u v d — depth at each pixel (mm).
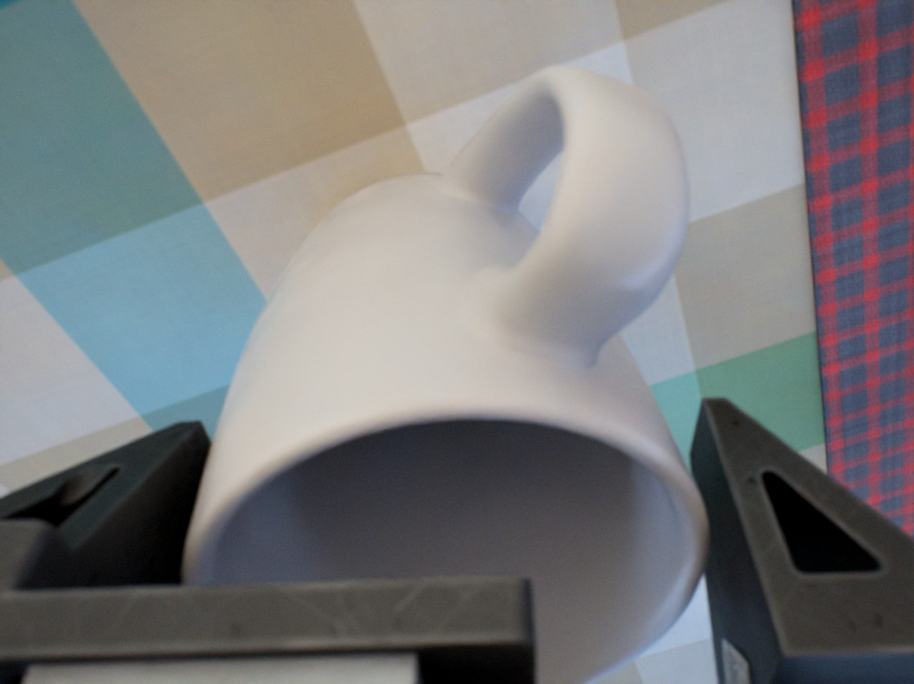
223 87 168
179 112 170
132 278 195
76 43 159
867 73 180
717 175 194
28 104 166
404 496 181
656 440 106
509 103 127
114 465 116
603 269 92
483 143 141
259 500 146
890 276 218
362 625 75
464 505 180
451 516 178
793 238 209
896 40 176
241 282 199
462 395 96
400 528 174
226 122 173
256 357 124
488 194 151
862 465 268
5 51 159
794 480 114
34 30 157
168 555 117
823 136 188
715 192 197
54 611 78
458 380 99
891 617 97
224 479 103
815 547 115
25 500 106
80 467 116
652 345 227
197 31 161
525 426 187
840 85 181
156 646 75
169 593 79
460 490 183
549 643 148
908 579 101
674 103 181
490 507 177
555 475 172
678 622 322
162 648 75
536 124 129
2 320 198
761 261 212
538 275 94
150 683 75
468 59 170
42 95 165
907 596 99
